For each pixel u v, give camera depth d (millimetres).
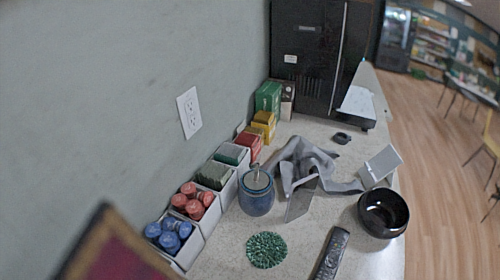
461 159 1697
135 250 149
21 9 99
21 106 144
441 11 2985
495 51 2264
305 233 488
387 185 582
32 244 163
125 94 295
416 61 4144
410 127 2299
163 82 368
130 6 247
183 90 429
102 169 283
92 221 111
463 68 3109
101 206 122
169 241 360
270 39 853
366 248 428
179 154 472
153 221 427
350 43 637
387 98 3012
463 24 2725
